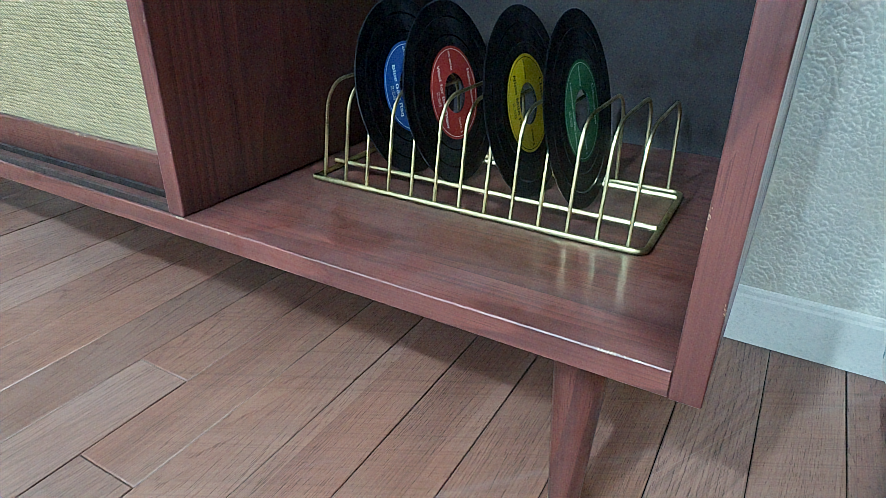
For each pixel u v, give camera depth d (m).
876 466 0.621
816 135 0.686
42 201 1.201
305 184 0.636
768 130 0.293
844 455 0.634
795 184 0.716
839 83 0.657
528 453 0.632
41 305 0.871
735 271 0.327
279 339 0.804
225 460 0.620
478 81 0.652
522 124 0.524
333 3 0.662
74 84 0.622
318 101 0.678
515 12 0.549
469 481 0.600
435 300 0.443
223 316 0.851
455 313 0.438
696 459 0.628
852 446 0.645
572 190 0.514
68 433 0.651
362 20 0.711
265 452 0.630
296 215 0.567
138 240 1.056
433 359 0.770
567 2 0.743
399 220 0.559
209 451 0.631
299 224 0.549
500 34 0.526
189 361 0.762
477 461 0.622
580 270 0.479
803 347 0.773
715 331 0.345
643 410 0.692
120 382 0.725
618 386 0.728
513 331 0.418
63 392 0.709
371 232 0.536
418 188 0.629
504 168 0.541
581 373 0.458
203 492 0.585
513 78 0.550
